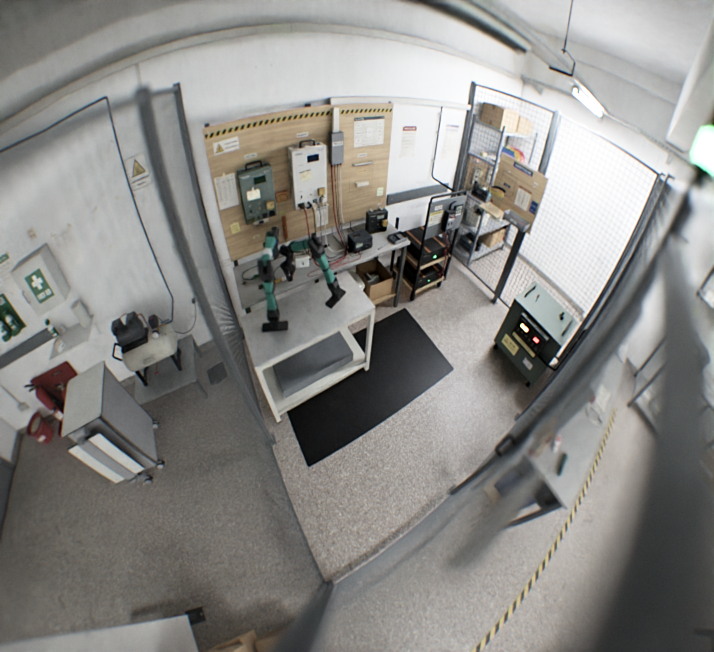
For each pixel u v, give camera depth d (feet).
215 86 4.548
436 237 9.918
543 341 6.639
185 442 6.133
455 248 12.393
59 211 3.455
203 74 4.241
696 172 0.805
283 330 5.911
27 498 3.129
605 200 7.787
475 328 9.554
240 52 4.403
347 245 8.051
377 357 8.575
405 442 6.717
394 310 10.037
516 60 8.370
